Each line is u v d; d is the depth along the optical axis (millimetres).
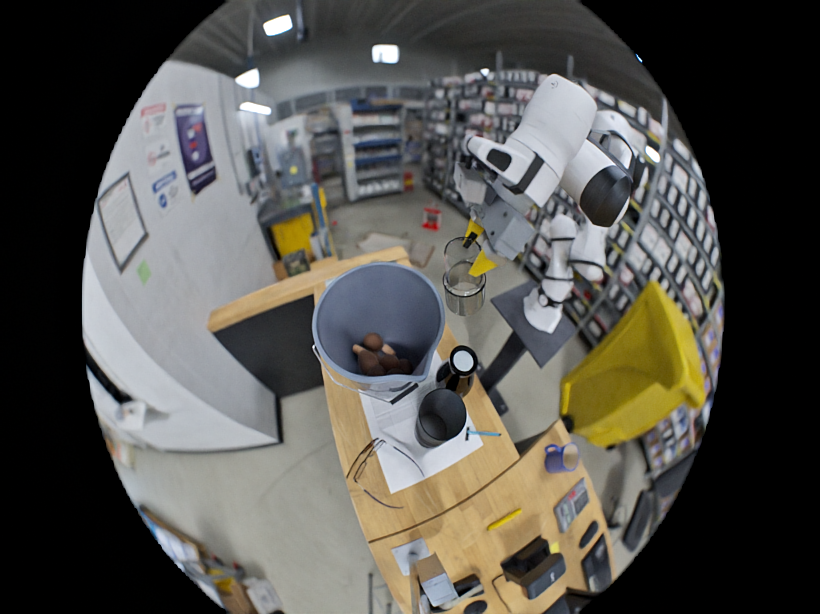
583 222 1363
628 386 576
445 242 2883
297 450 1165
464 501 374
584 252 404
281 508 844
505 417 1339
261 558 480
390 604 423
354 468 434
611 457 828
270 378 1187
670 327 290
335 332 509
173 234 454
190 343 547
